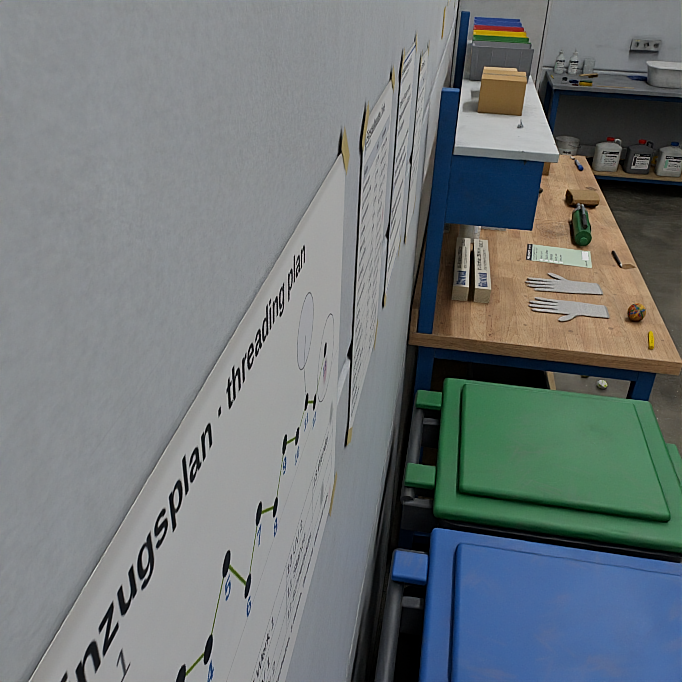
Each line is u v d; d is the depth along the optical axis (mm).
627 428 1563
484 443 1500
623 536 1312
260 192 275
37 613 144
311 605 569
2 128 115
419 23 1028
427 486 1420
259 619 359
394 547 2470
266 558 359
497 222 1749
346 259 541
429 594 1179
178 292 201
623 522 1338
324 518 573
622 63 6036
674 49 5922
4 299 121
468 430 1537
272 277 303
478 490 1378
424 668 1060
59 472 146
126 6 151
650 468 1447
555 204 2899
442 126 1659
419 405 1662
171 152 184
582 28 5962
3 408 124
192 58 191
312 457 473
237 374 265
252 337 281
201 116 203
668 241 5100
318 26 346
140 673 200
